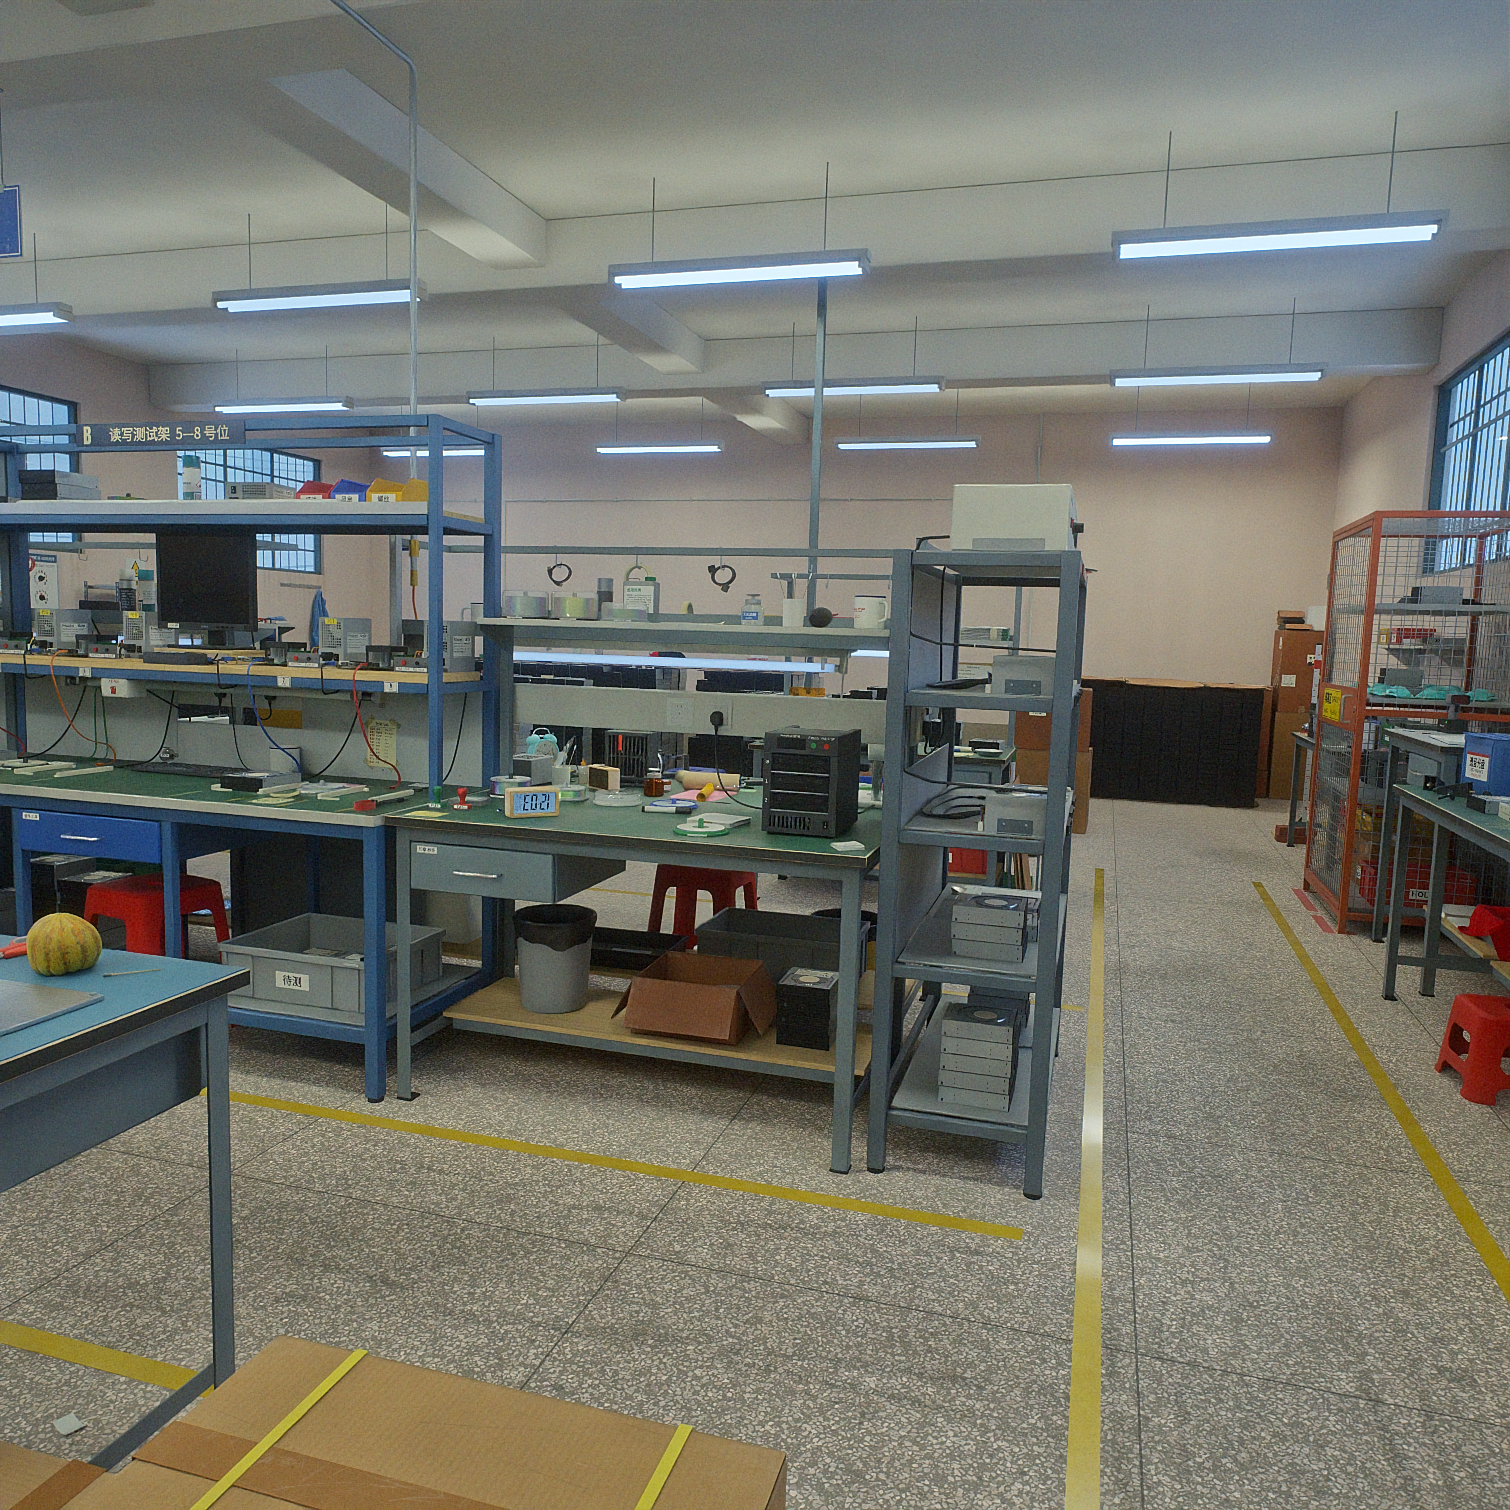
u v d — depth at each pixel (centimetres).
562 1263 232.4
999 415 1082.1
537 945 324.2
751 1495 96.4
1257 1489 176.0
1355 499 926.8
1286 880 641.7
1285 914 559.1
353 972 317.1
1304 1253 245.3
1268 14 385.8
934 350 793.0
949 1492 173.4
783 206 564.9
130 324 711.1
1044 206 530.2
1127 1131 304.0
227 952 328.7
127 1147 277.0
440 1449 100.6
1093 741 956.3
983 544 259.7
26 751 407.9
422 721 360.0
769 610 1165.3
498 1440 102.0
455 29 346.0
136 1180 261.0
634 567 389.8
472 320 805.8
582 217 595.8
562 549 392.3
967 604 1107.6
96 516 351.2
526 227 582.6
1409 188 487.6
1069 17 391.5
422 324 820.9
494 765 354.6
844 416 1115.1
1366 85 432.0
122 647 362.8
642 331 730.5
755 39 412.5
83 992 155.5
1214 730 928.5
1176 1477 178.0
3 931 367.4
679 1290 224.2
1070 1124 307.3
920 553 259.2
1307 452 1009.9
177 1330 206.7
